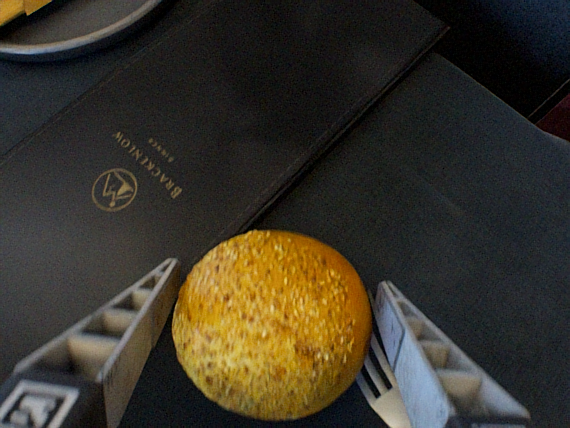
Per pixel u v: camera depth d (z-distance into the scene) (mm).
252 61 231
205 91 221
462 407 106
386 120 240
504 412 95
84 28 232
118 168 201
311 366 133
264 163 209
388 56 241
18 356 167
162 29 250
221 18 241
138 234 190
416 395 109
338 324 136
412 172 229
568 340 203
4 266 179
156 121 212
